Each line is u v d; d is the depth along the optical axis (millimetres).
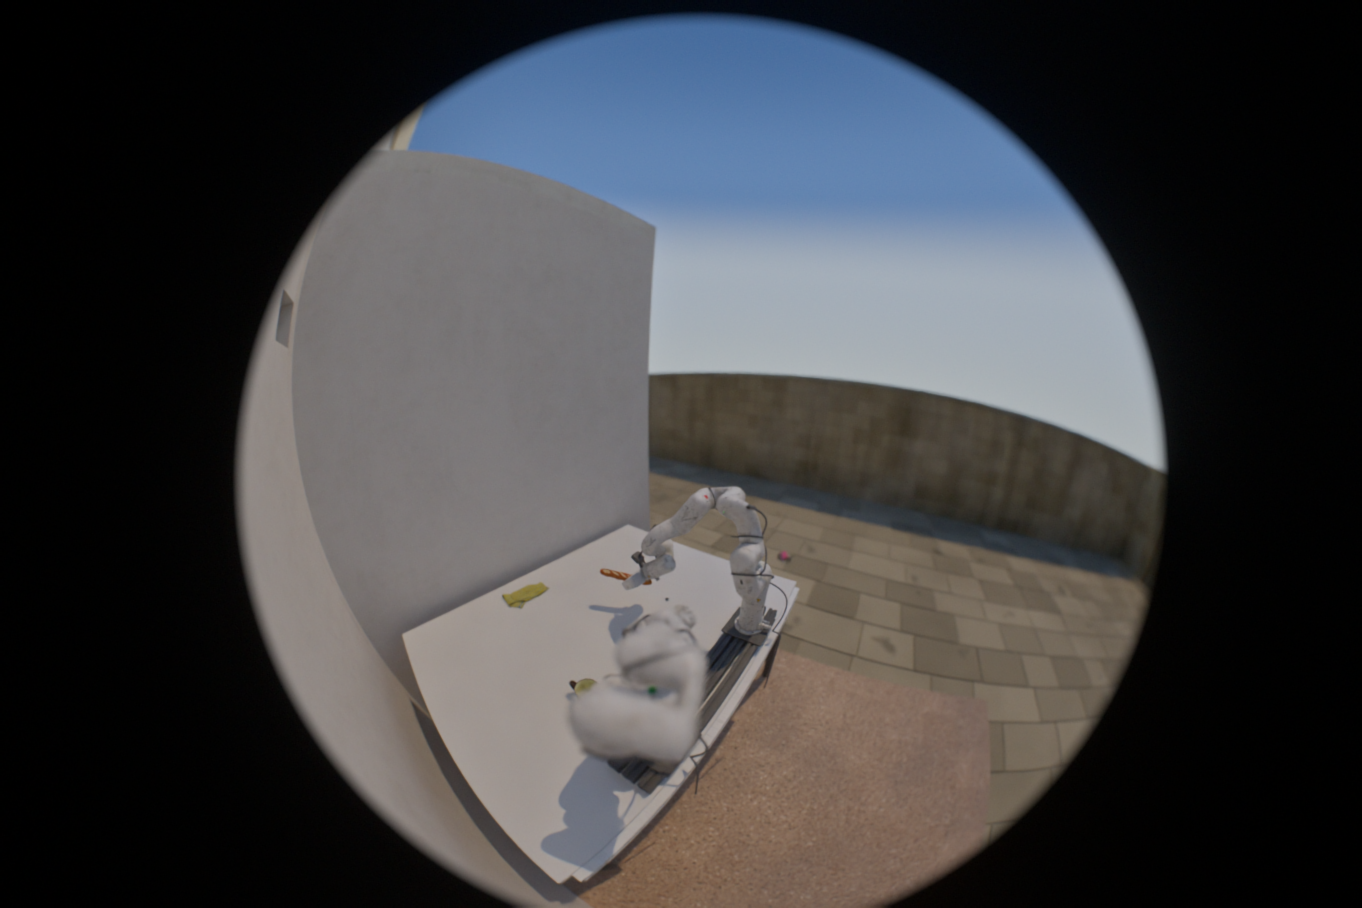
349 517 599
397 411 756
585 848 269
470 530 1151
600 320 1568
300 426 345
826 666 1755
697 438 6979
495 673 767
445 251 691
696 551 1788
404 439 809
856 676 1620
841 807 726
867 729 1184
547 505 1544
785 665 1806
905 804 604
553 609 1180
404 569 842
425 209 494
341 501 562
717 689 823
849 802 743
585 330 1502
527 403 1319
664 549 1130
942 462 4152
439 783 366
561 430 1537
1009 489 3398
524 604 1174
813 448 5527
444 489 1012
